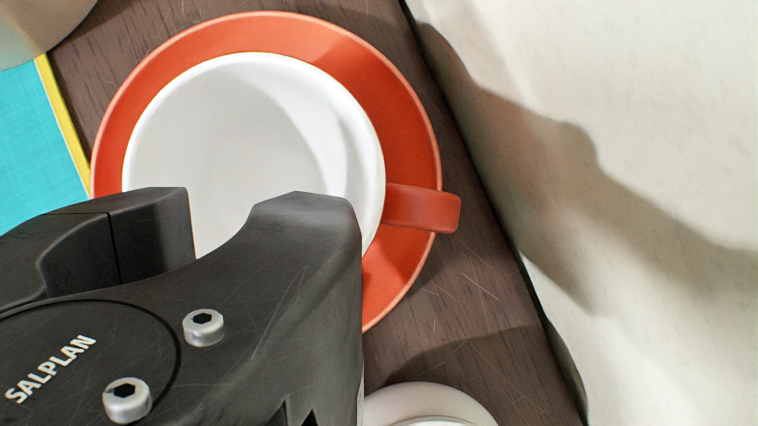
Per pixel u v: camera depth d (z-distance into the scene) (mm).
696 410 194
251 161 279
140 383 72
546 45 192
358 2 301
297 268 107
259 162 279
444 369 309
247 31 274
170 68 271
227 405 77
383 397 265
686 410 202
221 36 272
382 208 211
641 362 226
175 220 163
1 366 77
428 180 284
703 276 160
